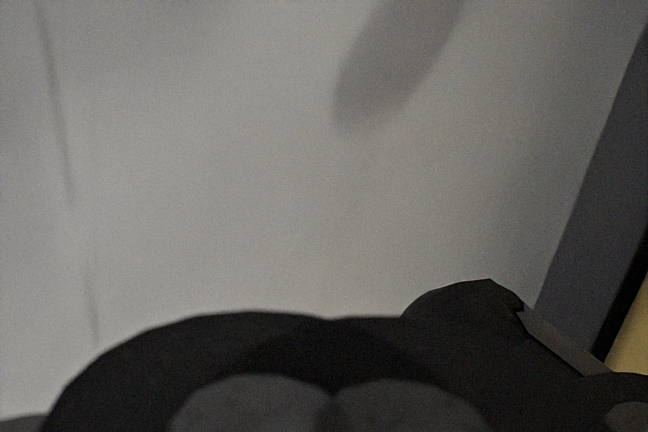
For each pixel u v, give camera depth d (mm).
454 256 187
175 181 125
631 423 102
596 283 245
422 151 158
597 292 249
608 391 106
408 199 164
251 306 153
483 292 119
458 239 184
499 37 152
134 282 131
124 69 109
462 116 159
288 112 131
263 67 123
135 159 118
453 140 162
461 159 167
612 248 238
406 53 140
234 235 139
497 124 168
